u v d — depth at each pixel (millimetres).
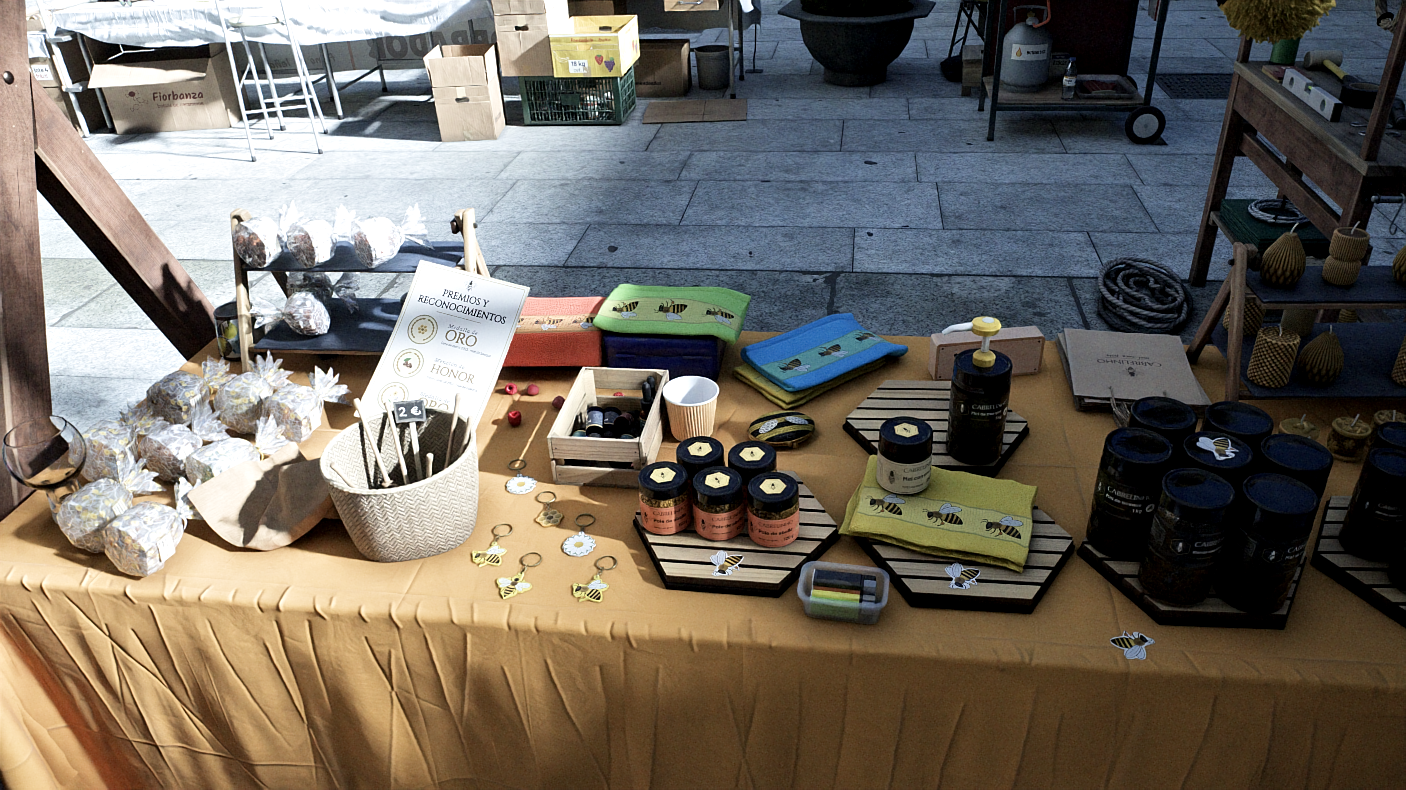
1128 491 1217
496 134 5655
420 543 1349
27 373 1595
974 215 4352
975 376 1388
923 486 1376
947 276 3841
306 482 1410
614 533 1402
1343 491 1403
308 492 1403
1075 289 3695
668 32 8003
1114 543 1265
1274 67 3116
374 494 1284
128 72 5922
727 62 6320
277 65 6652
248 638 1345
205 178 5323
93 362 3552
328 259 1738
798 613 1249
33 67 5952
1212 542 1138
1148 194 4483
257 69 6661
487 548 1386
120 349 3630
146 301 1919
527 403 1713
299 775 1486
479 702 1340
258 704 1409
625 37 5605
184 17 5692
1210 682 1135
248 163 5514
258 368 1867
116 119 6137
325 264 1759
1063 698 1178
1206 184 4563
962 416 1431
